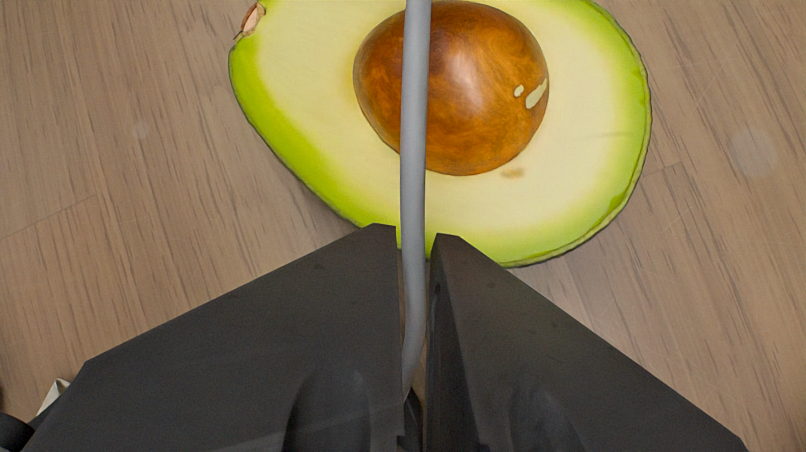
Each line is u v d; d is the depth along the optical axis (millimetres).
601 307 149
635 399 61
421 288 94
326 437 52
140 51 170
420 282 92
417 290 93
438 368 81
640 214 150
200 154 164
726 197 148
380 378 57
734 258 146
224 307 64
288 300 68
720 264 147
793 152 147
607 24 116
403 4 129
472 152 110
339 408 55
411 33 78
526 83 106
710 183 149
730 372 144
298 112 131
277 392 52
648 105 112
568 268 151
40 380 163
